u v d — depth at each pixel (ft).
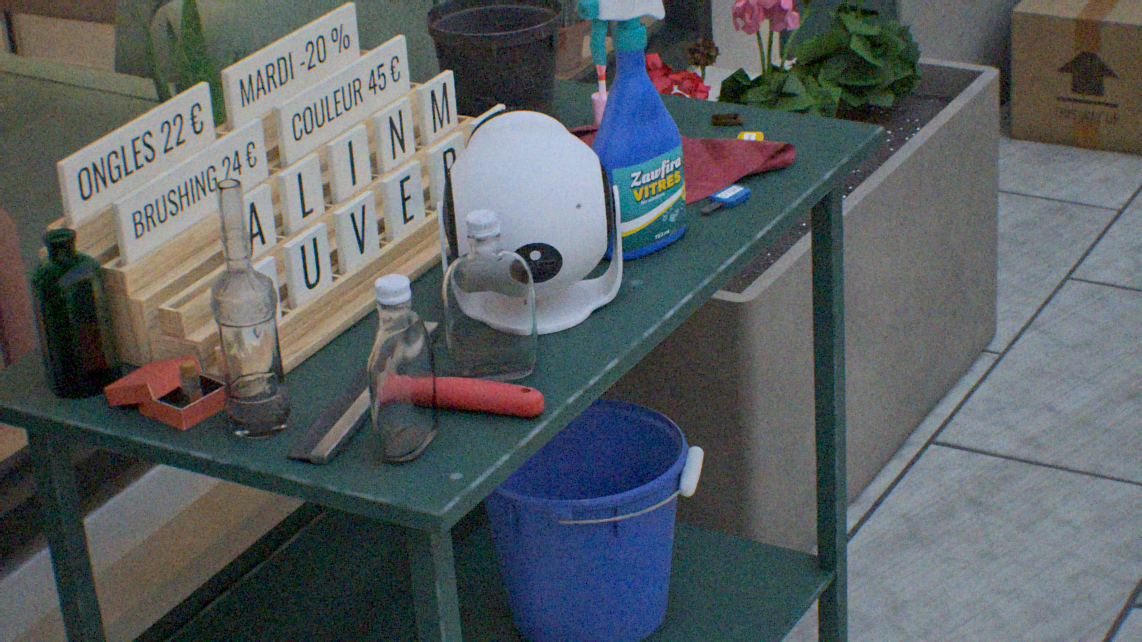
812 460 10.450
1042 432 11.527
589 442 9.176
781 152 8.271
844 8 11.744
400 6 11.793
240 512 8.632
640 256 7.659
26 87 11.337
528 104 8.628
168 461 6.757
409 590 9.325
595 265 7.196
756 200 8.027
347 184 7.699
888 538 10.763
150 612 8.199
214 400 6.879
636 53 7.442
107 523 8.765
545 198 6.969
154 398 6.842
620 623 8.796
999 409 11.764
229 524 8.563
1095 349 12.270
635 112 7.486
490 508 8.726
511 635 8.997
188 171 7.284
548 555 8.617
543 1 8.796
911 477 11.238
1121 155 14.554
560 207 6.981
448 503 6.355
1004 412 11.733
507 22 8.884
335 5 11.375
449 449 6.619
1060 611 10.128
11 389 7.111
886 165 10.752
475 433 6.692
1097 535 10.658
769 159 8.226
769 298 9.741
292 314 7.167
